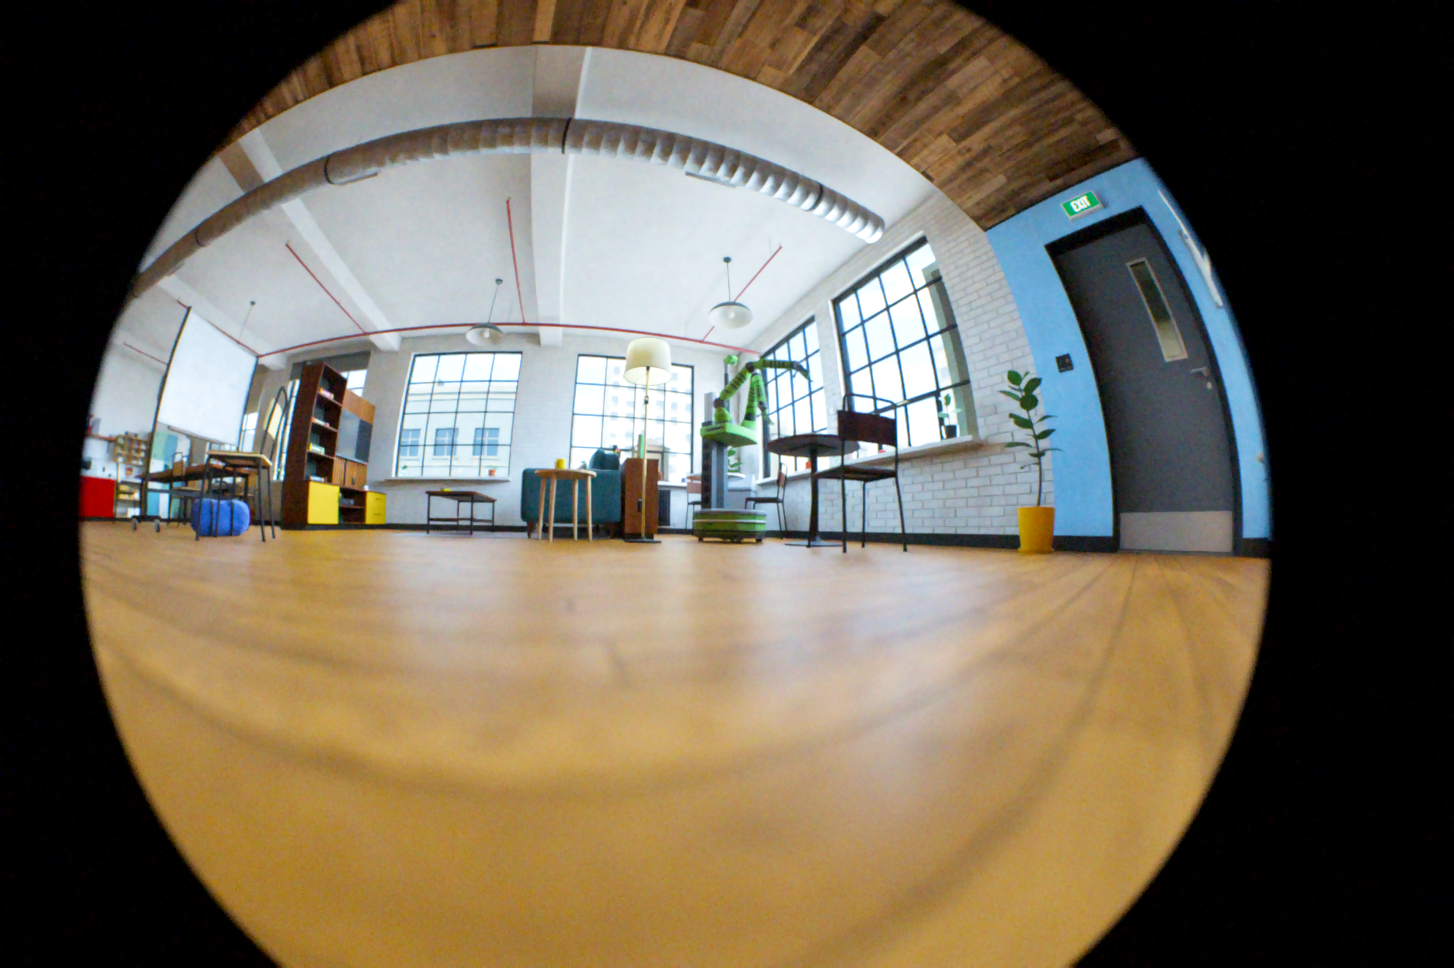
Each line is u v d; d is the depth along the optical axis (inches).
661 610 19.43
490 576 28.47
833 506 147.03
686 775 5.54
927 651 10.83
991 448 74.19
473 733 6.10
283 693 4.68
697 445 228.12
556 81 36.14
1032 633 10.15
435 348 178.12
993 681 7.29
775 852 3.46
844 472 70.88
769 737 6.78
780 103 48.46
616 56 33.45
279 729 3.46
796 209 95.41
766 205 95.82
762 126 58.83
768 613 18.63
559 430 203.34
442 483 182.59
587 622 16.28
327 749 3.77
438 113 37.75
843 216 75.83
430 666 9.06
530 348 196.70
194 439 98.89
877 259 103.94
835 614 17.76
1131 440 33.77
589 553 58.34
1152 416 26.35
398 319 147.90
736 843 3.74
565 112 47.74
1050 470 56.31
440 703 7.02
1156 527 28.06
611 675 10.30
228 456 30.61
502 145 48.39
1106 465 39.79
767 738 6.75
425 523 179.44
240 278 50.44
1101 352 37.00
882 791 4.37
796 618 17.34
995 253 55.78
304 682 5.61
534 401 198.64
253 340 95.22
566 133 49.62
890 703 7.57
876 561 47.15
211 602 7.24
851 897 2.35
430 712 6.49
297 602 11.88
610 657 11.88
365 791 3.27
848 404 138.52
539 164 66.30
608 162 76.12
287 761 2.83
